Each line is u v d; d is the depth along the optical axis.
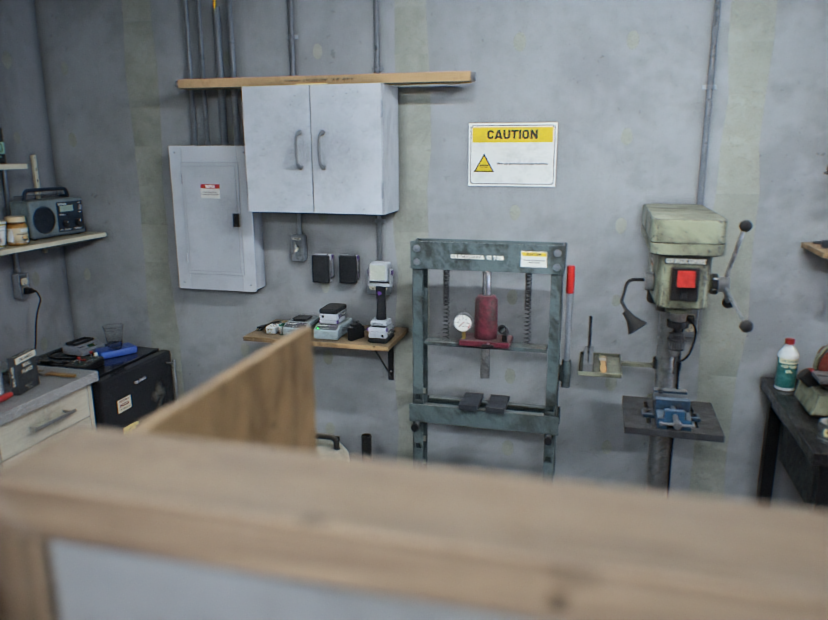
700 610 0.339
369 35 2.736
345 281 2.930
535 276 2.780
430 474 0.444
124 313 3.320
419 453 2.701
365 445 2.987
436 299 2.907
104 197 3.206
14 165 2.692
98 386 2.788
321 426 3.183
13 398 2.428
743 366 2.654
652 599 0.344
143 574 0.429
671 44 2.473
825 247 2.300
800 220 2.493
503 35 2.609
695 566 0.347
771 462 2.653
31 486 0.433
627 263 2.678
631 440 2.829
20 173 3.055
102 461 0.464
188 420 0.710
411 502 0.409
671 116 2.525
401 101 2.761
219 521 0.401
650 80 2.516
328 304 2.863
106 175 3.178
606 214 2.658
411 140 2.785
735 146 2.492
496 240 2.523
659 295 2.128
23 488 0.434
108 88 3.077
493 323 2.523
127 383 2.941
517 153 2.685
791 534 0.375
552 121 2.633
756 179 2.499
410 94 2.745
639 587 0.344
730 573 0.341
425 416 2.642
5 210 2.989
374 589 0.384
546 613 0.360
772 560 0.351
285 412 0.936
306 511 0.400
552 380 2.501
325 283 3.019
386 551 0.377
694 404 2.354
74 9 3.034
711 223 2.008
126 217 3.200
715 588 0.334
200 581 0.418
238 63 2.898
